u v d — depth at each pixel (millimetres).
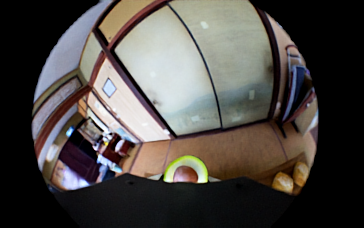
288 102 305
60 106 401
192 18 289
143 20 328
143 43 533
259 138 709
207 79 722
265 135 667
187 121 1207
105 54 545
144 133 1641
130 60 677
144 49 584
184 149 1258
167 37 481
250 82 559
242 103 756
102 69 715
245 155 709
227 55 471
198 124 1205
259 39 201
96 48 454
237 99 745
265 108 669
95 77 793
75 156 1279
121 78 802
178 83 823
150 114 1172
